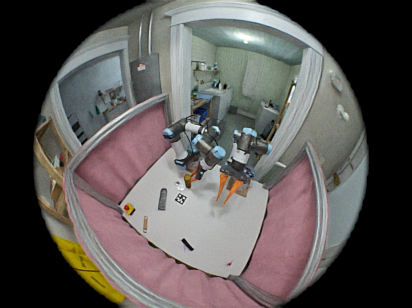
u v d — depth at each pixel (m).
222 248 0.513
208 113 2.507
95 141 0.330
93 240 0.097
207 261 0.452
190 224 0.621
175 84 0.757
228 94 2.695
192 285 0.209
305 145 0.401
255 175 1.084
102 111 1.926
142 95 0.890
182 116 0.997
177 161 0.701
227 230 0.597
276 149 0.746
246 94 2.817
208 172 0.899
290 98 1.680
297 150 0.643
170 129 0.554
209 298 0.119
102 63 0.966
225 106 2.883
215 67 2.491
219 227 0.612
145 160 0.820
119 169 0.581
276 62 1.559
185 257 0.465
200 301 0.094
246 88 2.672
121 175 0.612
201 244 0.533
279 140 0.678
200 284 0.224
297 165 0.492
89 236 0.095
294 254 0.171
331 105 0.216
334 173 0.431
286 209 0.444
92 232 0.119
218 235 0.575
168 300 0.054
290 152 0.697
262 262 0.321
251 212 0.676
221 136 2.573
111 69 1.381
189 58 0.614
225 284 0.260
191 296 0.122
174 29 0.320
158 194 0.744
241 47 1.580
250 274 0.307
